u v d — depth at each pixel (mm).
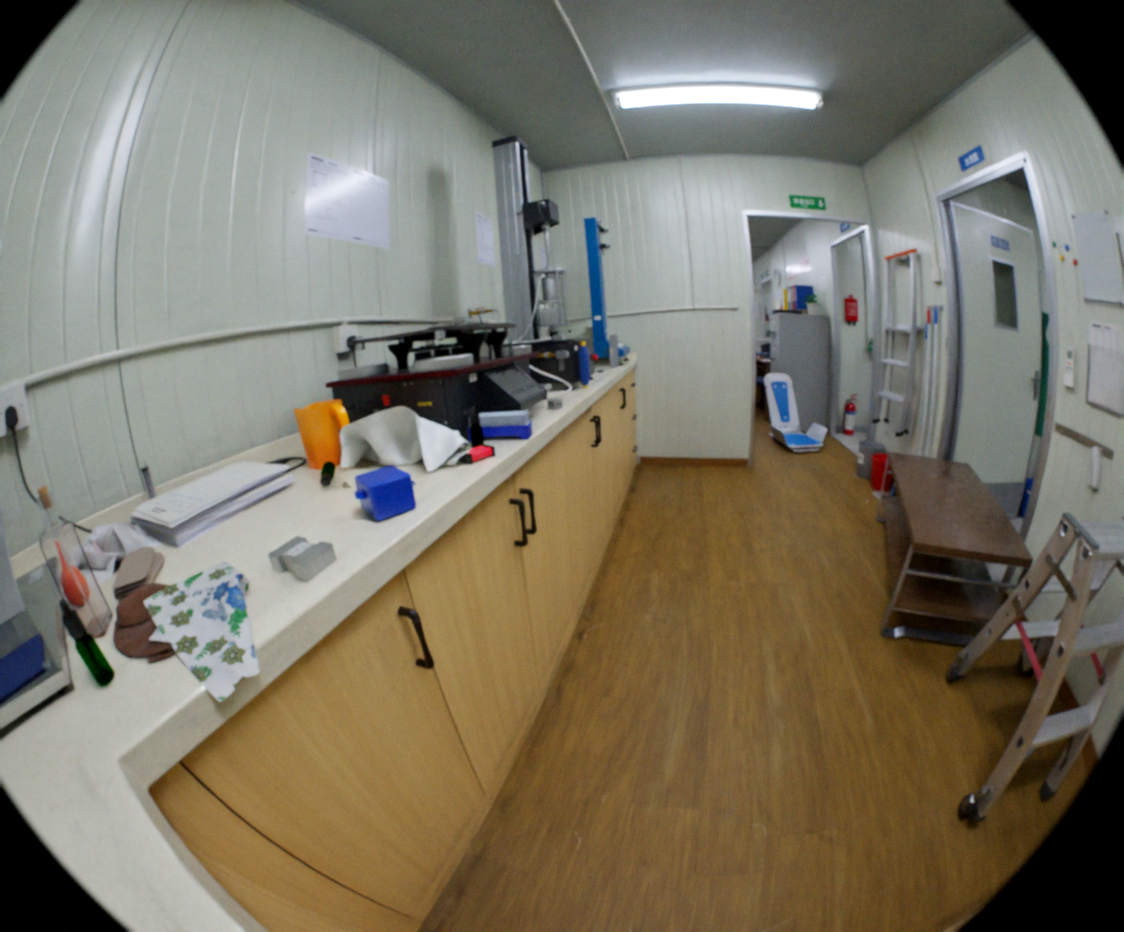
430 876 467
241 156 682
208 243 673
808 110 1477
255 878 162
